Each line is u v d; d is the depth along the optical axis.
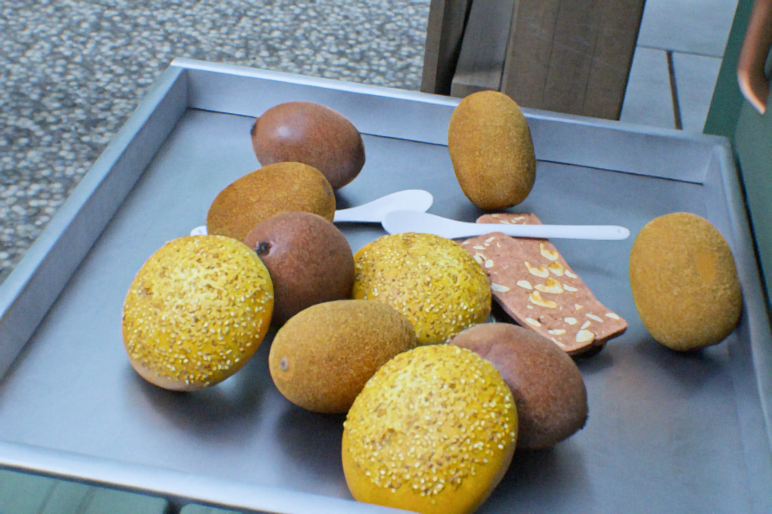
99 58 1.846
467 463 0.419
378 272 0.537
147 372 0.490
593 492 0.471
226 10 2.052
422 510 0.422
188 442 0.476
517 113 0.629
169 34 1.945
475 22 0.983
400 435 0.427
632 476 0.480
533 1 0.829
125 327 0.495
